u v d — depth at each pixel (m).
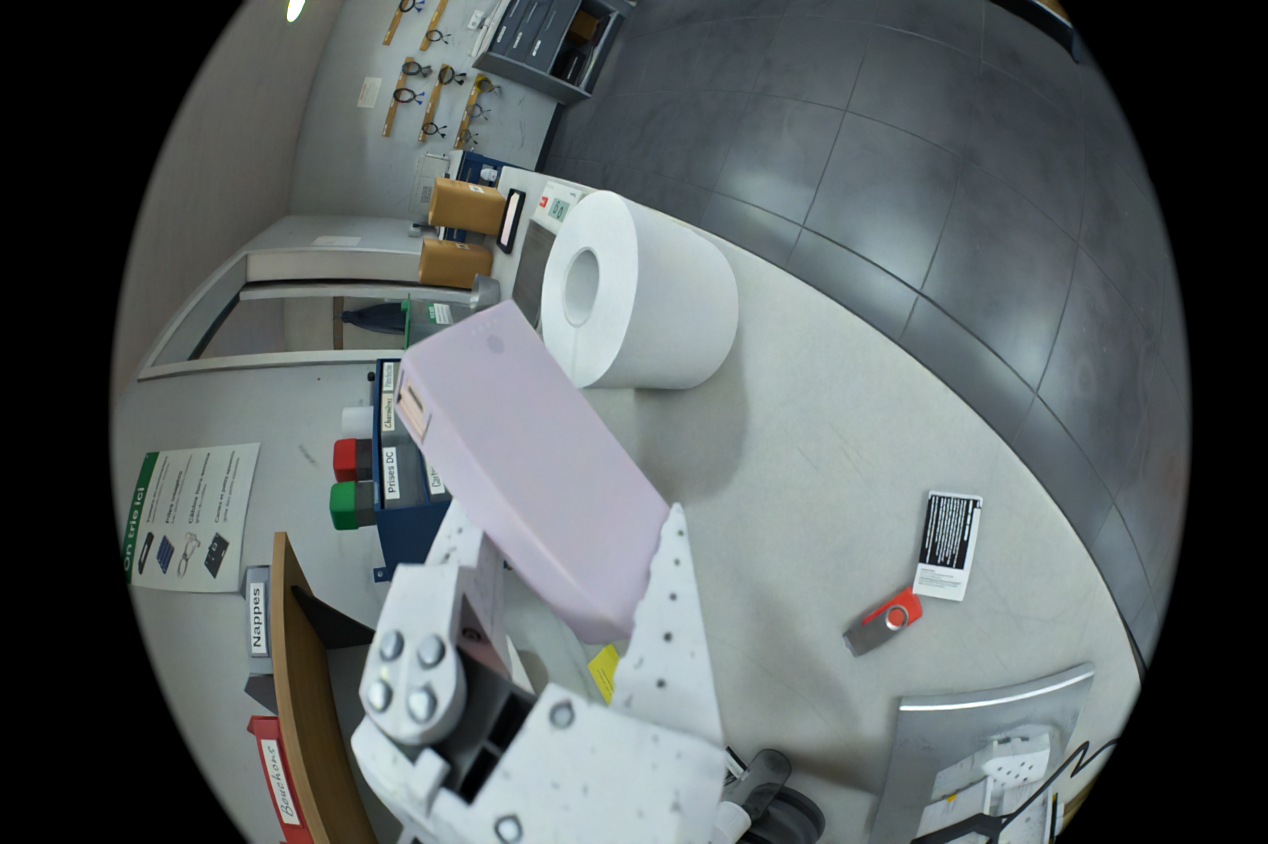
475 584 0.070
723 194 1.217
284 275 0.879
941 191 0.625
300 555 0.285
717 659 0.256
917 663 0.137
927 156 0.631
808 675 0.195
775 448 0.219
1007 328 0.536
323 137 1.117
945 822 0.053
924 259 0.709
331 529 0.349
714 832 0.148
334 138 1.191
